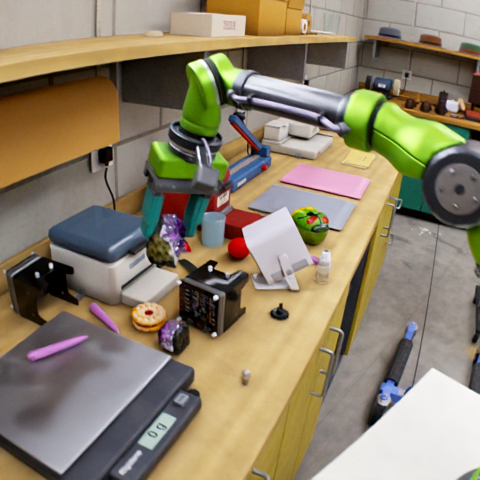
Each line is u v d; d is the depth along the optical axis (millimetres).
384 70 3947
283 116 489
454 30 3517
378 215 1493
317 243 1252
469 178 371
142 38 978
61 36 945
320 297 1044
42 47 772
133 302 954
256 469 723
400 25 3713
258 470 721
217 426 697
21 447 561
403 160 408
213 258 1173
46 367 713
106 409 649
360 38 3887
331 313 992
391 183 1788
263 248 999
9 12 790
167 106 1159
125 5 1106
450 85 3736
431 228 3616
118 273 938
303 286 1082
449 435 663
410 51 3764
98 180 1215
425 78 3813
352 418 1832
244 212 1329
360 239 1322
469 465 602
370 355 2204
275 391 775
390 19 3730
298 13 1637
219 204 1280
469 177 370
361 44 3937
